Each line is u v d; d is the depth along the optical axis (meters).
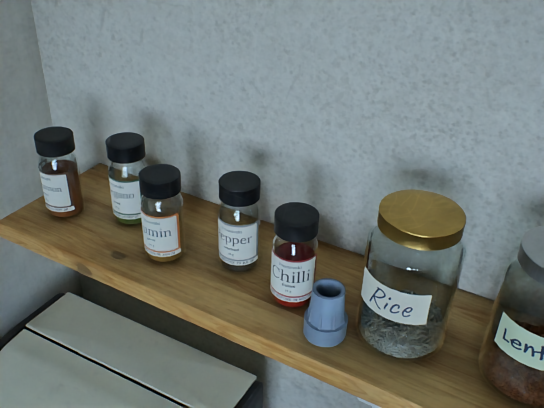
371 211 0.660
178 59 0.693
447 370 0.552
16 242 0.712
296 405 0.877
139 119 0.766
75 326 0.831
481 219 0.600
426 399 0.524
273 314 0.604
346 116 0.621
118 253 0.674
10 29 0.751
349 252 0.693
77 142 0.845
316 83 0.620
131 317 0.979
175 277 0.644
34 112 0.820
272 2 0.603
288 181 0.696
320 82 0.618
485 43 0.523
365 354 0.565
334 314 0.555
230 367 0.782
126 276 0.642
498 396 0.530
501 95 0.536
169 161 0.775
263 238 0.708
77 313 0.852
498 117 0.546
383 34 0.563
